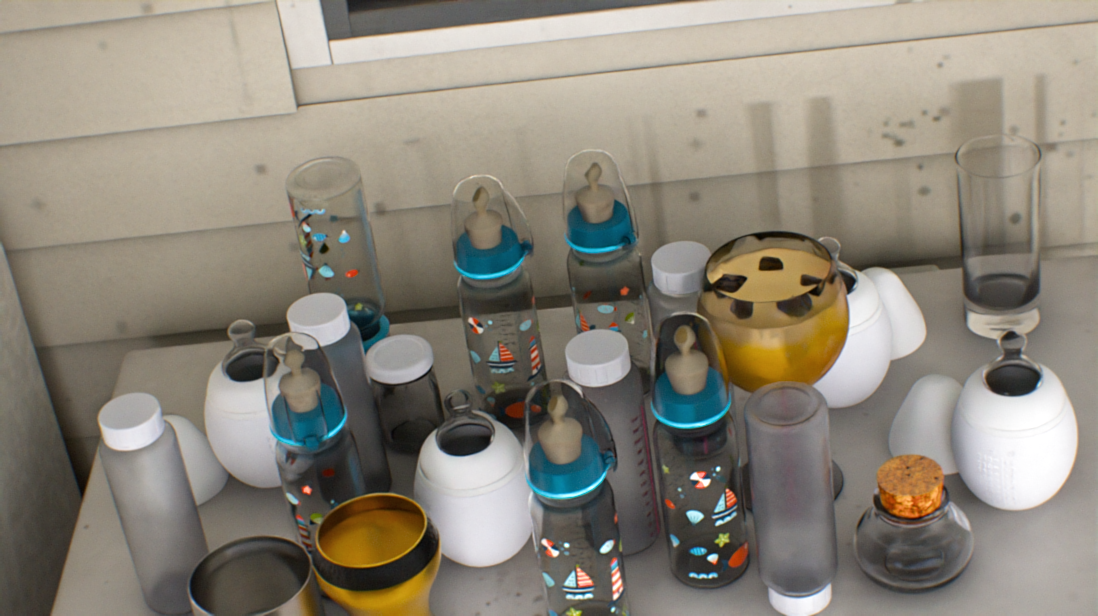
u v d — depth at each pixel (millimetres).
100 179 1915
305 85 1872
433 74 1865
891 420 1714
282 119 1885
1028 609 1530
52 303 1985
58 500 1968
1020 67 1850
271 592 1594
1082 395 1709
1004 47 1842
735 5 1823
